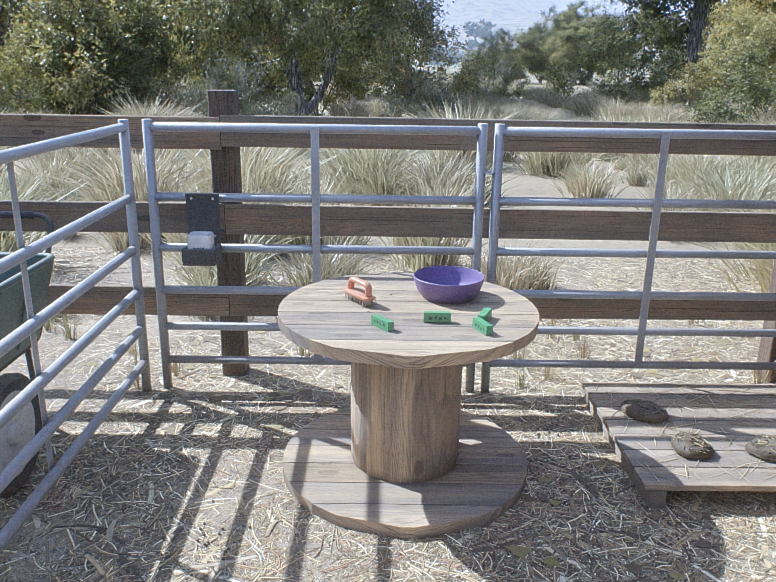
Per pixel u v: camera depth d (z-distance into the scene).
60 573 2.139
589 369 3.629
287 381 3.444
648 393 3.164
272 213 3.239
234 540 2.299
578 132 3.011
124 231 3.260
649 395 3.144
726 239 3.276
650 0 22.395
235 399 3.254
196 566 2.178
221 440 2.902
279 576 2.141
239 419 3.073
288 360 3.309
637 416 2.908
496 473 2.621
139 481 2.612
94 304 3.361
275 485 2.600
